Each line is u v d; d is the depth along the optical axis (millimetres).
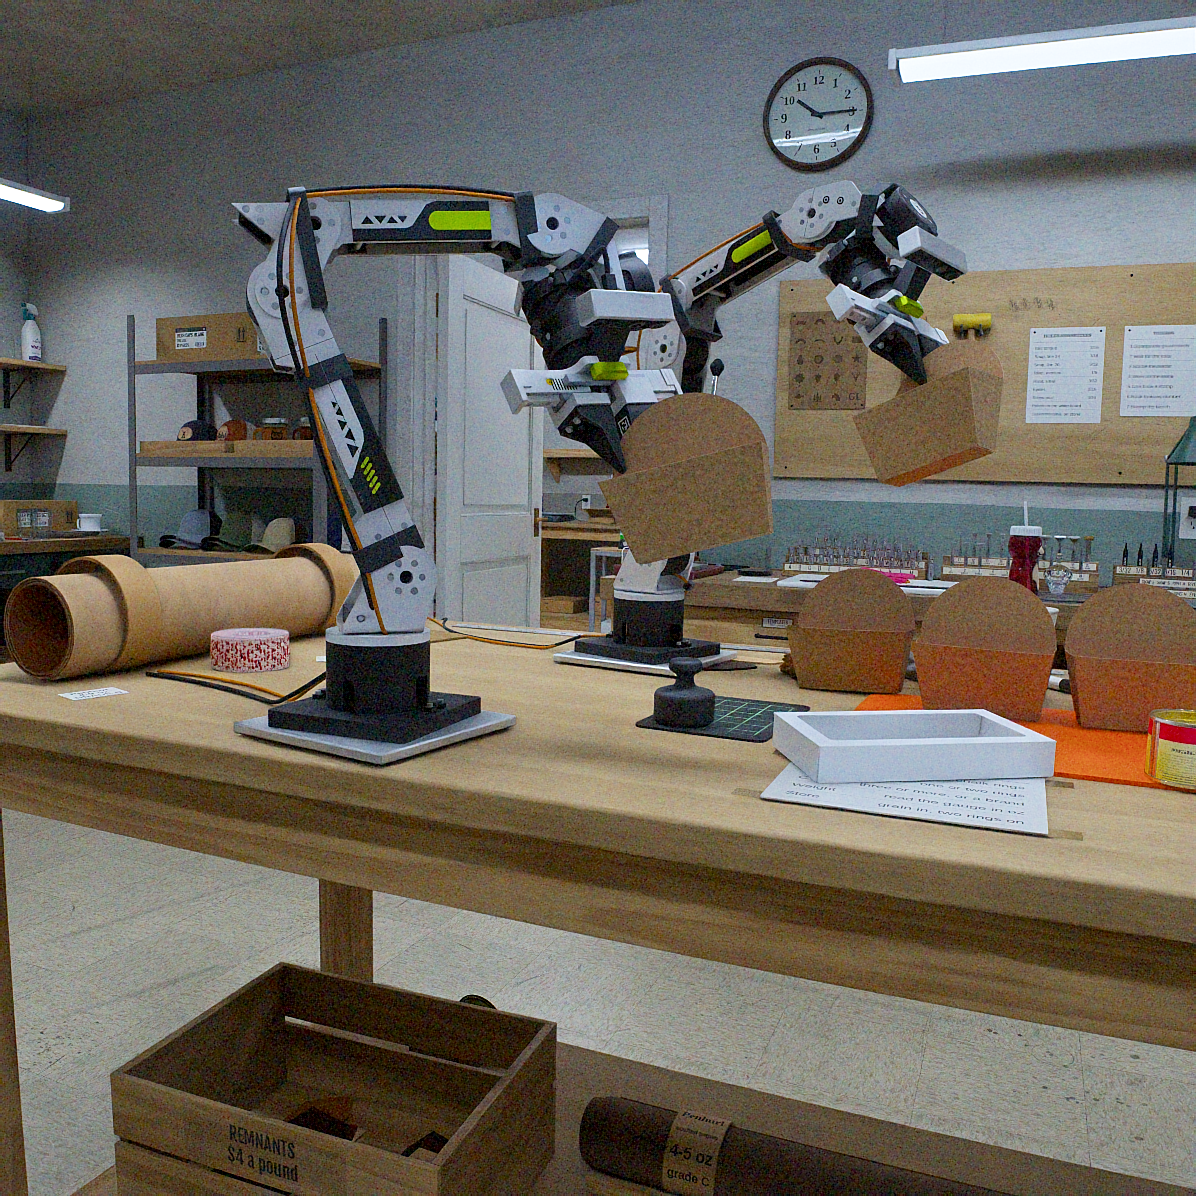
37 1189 1557
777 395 3175
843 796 754
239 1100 1435
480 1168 1167
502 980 2324
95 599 1126
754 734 950
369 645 879
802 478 3186
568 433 898
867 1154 1410
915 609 2411
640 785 784
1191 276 2702
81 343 4351
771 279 3169
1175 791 791
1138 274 2752
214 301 4041
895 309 1055
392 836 855
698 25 3187
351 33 3523
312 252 834
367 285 3751
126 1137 1218
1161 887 589
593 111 3349
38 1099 1795
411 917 2658
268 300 831
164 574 1245
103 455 4352
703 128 3211
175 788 949
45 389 4461
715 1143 1283
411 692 900
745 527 829
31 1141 1675
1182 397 2735
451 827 831
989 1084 1930
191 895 2751
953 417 938
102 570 4411
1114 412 2807
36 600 1155
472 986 2292
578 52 3352
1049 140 2825
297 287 838
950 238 2953
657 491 837
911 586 2474
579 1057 1651
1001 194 2888
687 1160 1279
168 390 4175
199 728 929
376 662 881
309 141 3800
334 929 1784
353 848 872
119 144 4176
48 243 4384
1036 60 2385
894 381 3034
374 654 880
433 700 913
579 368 896
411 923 2621
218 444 3613
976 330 2931
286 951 2436
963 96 2903
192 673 1175
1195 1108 1844
